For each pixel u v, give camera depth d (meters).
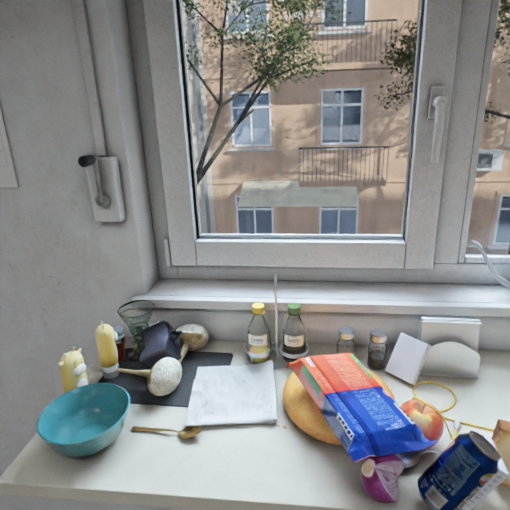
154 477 0.693
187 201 1.053
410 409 0.724
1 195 1.016
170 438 0.772
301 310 1.002
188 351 1.033
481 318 0.985
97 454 0.742
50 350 1.156
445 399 0.847
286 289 1.068
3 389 1.221
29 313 1.122
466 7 0.867
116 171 0.944
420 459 0.710
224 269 1.127
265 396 0.861
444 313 0.964
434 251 1.047
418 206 0.994
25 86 0.922
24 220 1.032
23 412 1.243
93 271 1.058
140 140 1.024
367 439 0.632
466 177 0.979
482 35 0.880
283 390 0.844
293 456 0.725
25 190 1.005
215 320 1.066
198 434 0.779
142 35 0.954
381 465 0.623
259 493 0.659
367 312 0.985
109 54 0.880
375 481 0.611
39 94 0.924
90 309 1.097
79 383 0.826
